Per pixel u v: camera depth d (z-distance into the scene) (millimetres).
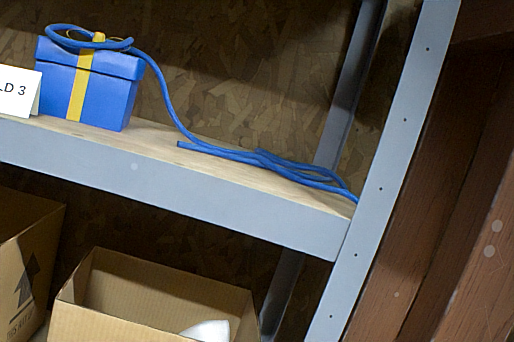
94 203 1020
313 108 879
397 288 801
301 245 551
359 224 529
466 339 516
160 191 562
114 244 1041
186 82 907
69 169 573
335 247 545
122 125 678
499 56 647
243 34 859
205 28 868
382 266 794
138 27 889
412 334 579
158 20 878
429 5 439
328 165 887
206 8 855
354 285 552
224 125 921
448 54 639
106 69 635
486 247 479
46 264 936
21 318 882
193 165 571
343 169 905
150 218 1008
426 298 568
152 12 875
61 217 936
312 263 975
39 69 643
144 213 1007
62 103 658
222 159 683
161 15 874
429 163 725
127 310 970
